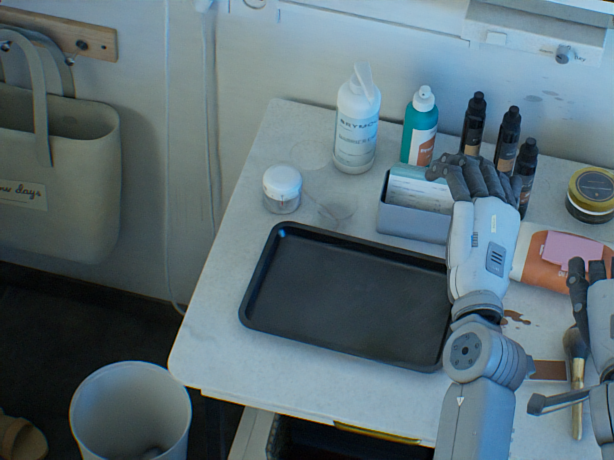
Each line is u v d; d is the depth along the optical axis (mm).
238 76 2416
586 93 2303
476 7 2166
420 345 2075
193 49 2390
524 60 2278
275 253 2161
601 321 1811
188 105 2488
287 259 2158
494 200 1803
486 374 1674
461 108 2376
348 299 2119
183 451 2496
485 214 1785
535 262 2159
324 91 2405
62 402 2776
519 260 2160
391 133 2381
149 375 2549
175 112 2506
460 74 2323
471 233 1773
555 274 2151
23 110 2561
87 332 2905
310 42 2332
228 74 2417
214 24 2341
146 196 2684
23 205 2544
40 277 2920
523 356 1722
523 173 2192
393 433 1974
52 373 2821
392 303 2124
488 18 2151
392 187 2211
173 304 2791
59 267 2899
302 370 2020
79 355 2862
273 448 2423
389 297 2131
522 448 1972
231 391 1978
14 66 2498
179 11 2334
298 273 2142
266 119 2368
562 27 2158
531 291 2177
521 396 2035
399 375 2035
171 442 2656
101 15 2372
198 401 2823
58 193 2508
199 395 2833
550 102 2331
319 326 2076
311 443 2445
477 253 1768
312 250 2177
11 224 2593
